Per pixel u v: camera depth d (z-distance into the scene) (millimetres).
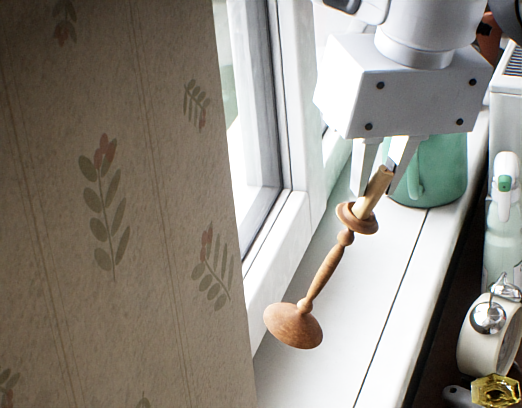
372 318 1391
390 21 960
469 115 1041
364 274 1455
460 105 1029
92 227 642
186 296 784
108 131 644
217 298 840
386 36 985
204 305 818
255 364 1348
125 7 643
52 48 574
